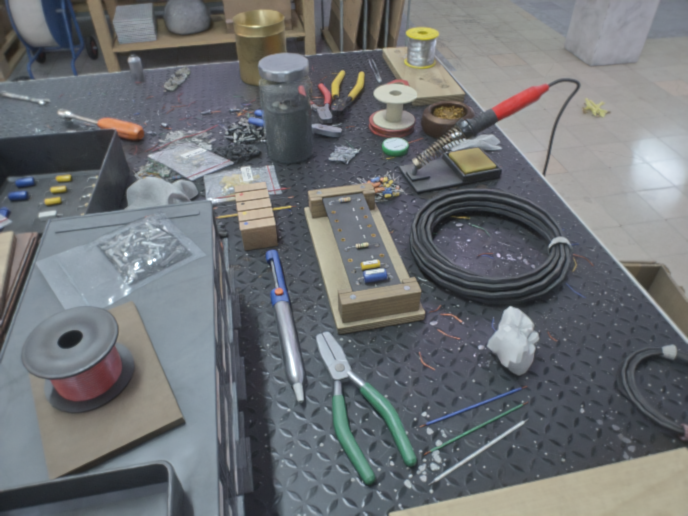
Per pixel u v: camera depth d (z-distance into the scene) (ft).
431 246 2.096
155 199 2.341
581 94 9.699
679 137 8.472
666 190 7.348
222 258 1.905
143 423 1.094
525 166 2.695
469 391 1.688
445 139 2.505
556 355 1.792
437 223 2.346
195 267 1.493
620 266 2.123
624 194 7.283
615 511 1.351
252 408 1.650
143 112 3.201
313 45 10.613
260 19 3.489
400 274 2.045
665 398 1.658
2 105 3.306
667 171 7.715
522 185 2.565
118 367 1.167
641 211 6.985
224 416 1.302
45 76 10.608
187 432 1.107
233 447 1.477
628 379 1.672
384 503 1.424
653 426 1.586
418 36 3.398
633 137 8.481
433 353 1.805
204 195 2.529
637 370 1.741
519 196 2.316
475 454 1.520
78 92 3.434
